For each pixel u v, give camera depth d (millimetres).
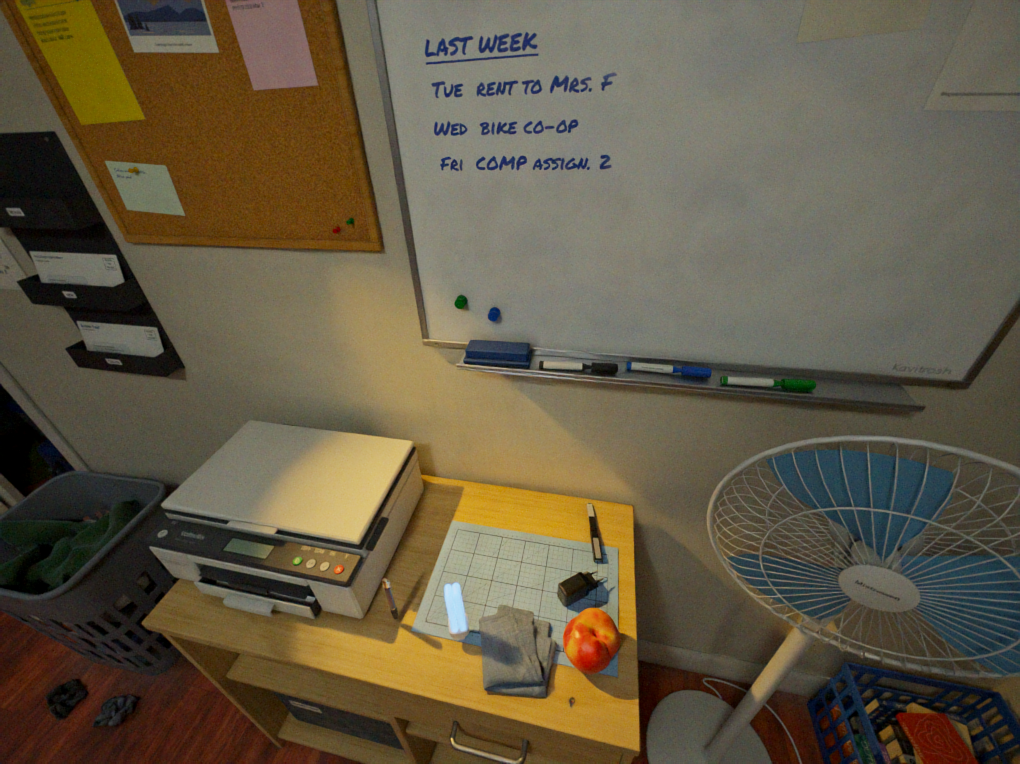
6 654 1485
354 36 596
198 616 815
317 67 617
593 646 669
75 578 1083
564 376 740
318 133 669
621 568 858
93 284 953
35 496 1325
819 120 528
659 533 1040
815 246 606
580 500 999
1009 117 490
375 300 837
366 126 659
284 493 841
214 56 639
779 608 1102
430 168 661
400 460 901
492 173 645
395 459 904
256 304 909
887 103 506
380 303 838
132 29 642
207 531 819
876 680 1129
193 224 815
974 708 1104
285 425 1010
